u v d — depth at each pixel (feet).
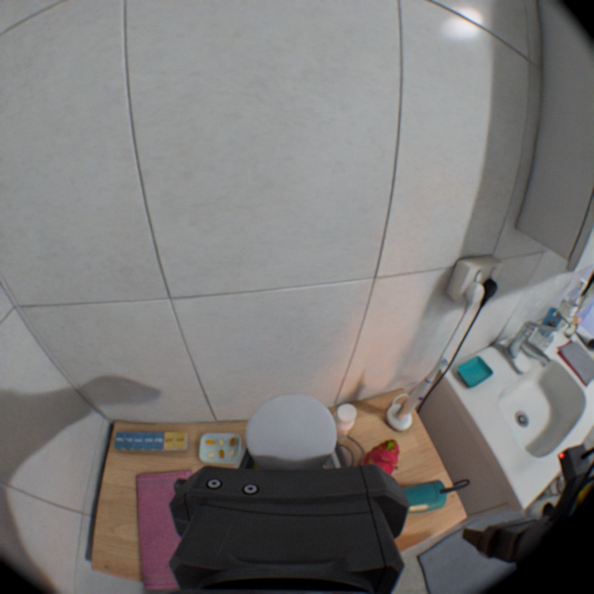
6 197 0.696
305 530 0.194
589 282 1.757
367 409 1.739
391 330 1.390
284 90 0.696
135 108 0.659
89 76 0.564
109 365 1.266
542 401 1.429
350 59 0.648
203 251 0.964
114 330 1.125
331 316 1.242
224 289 1.070
